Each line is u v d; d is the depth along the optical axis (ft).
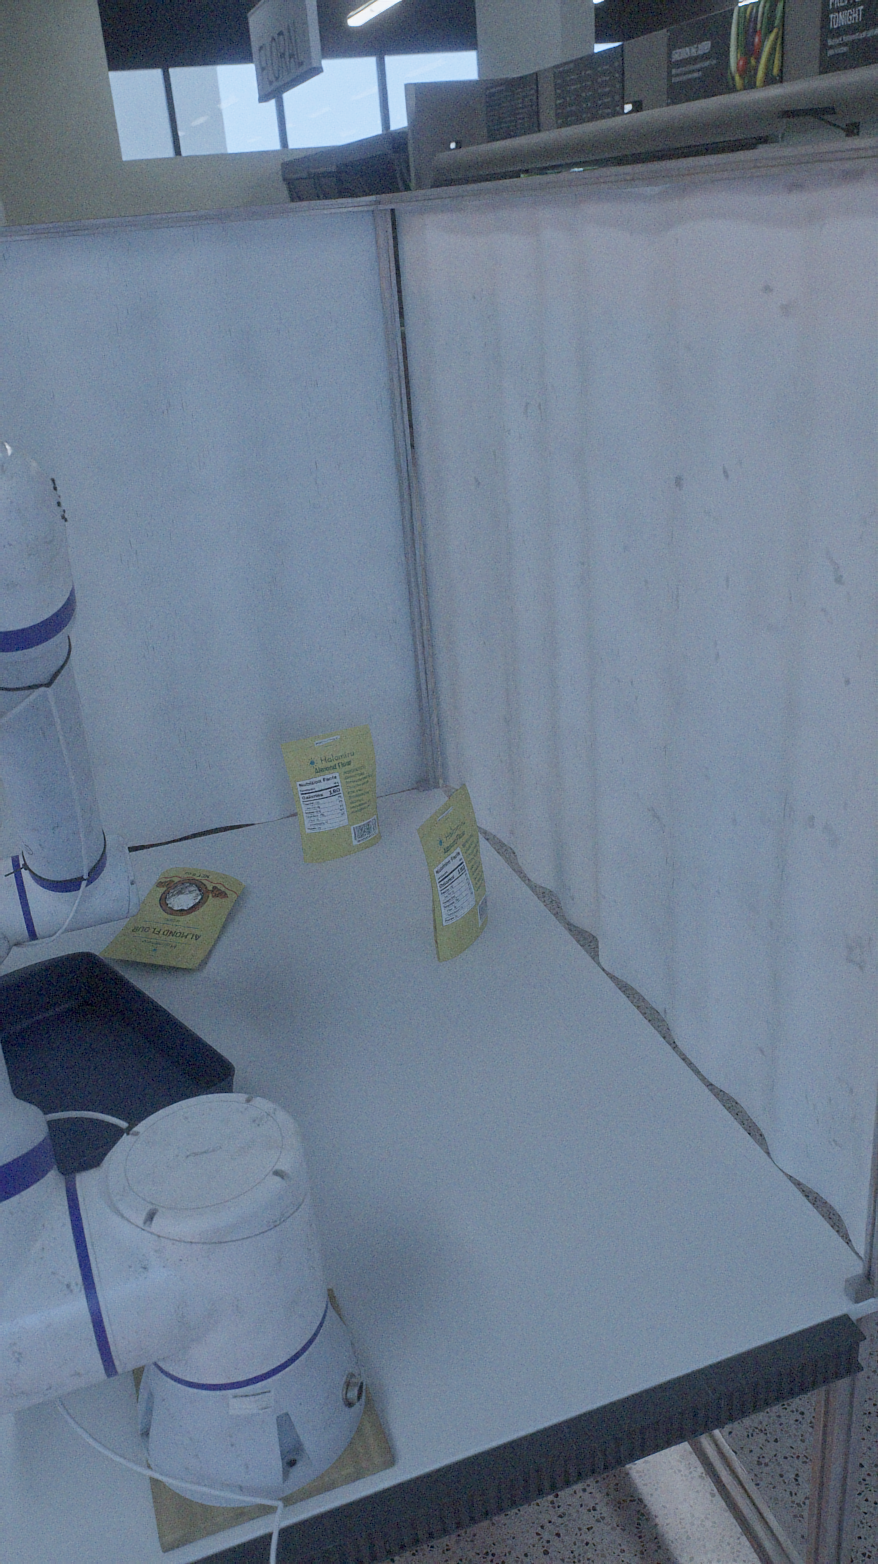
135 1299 3.089
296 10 28.543
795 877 3.971
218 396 6.391
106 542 6.480
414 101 24.594
